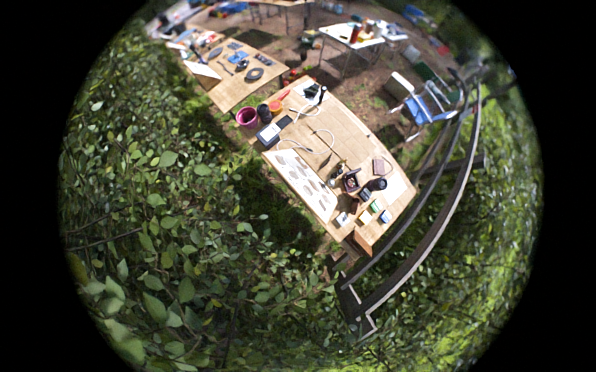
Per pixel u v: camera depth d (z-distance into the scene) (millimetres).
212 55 944
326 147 925
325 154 923
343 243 896
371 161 922
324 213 669
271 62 944
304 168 835
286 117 934
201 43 992
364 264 962
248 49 982
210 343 537
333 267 1261
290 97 945
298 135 929
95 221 131
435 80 1712
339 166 883
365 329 488
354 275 936
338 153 916
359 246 821
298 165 806
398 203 908
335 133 923
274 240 557
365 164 921
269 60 945
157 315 138
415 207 975
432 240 593
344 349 417
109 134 248
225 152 1612
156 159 674
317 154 923
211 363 206
